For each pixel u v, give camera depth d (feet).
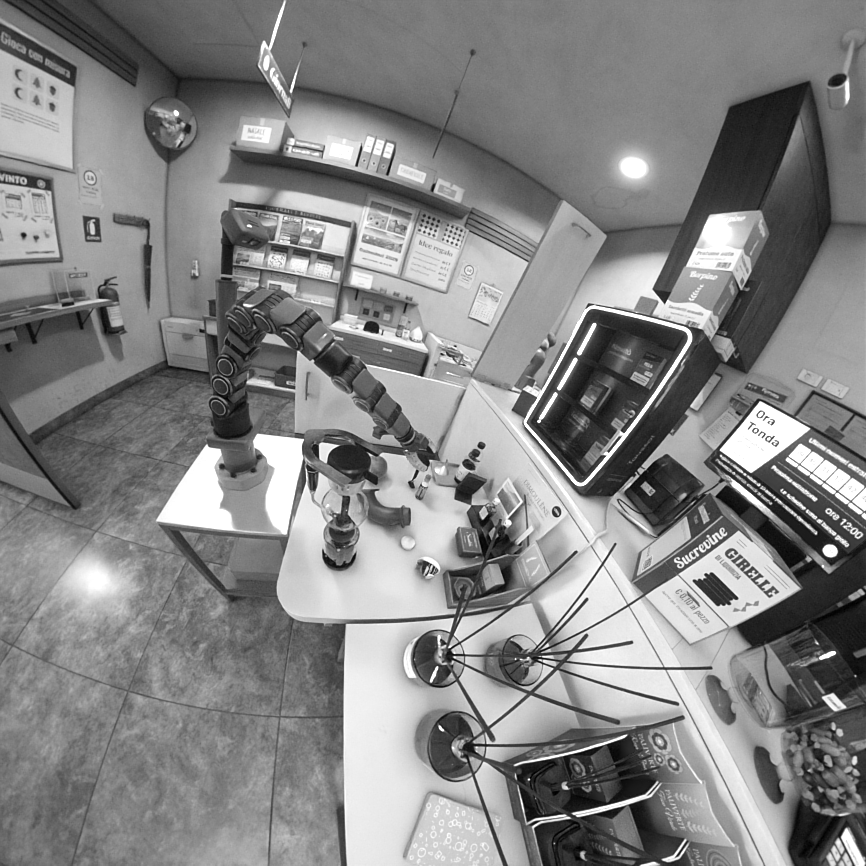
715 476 3.239
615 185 3.865
